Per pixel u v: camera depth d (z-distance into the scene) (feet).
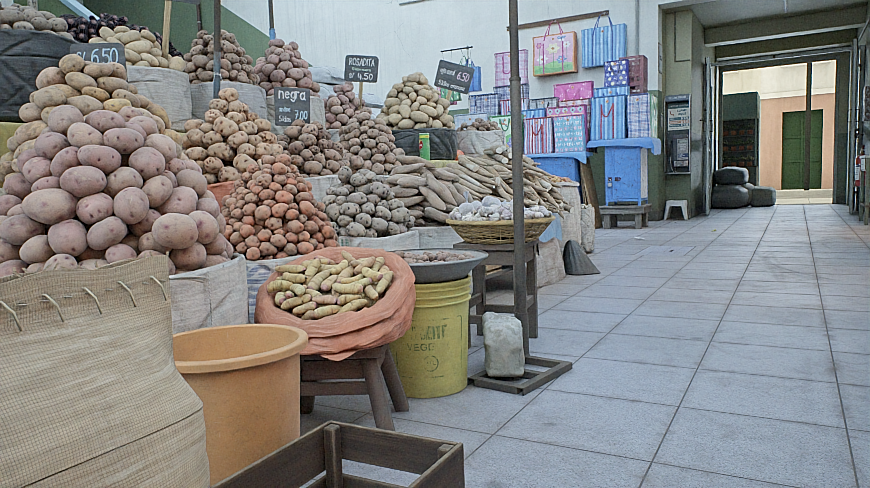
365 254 6.121
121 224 4.411
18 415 1.857
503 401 6.369
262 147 8.636
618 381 6.859
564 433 5.521
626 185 25.911
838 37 35.774
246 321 5.266
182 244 4.551
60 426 1.920
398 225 8.607
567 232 16.978
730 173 37.866
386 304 5.245
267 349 4.572
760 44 37.588
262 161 7.521
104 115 4.704
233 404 3.750
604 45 29.629
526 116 27.605
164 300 2.488
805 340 8.238
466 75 14.785
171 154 5.031
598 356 7.835
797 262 15.089
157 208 4.809
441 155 14.224
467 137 16.101
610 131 25.943
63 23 8.285
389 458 3.905
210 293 4.704
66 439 1.918
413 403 6.408
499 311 8.986
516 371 6.848
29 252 4.297
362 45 36.579
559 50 30.675
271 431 3.907
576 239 17.153
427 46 34.607
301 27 38.512
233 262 5.037
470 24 33.287
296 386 4.120
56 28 8.249
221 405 3.730
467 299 6.665
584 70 30.725
